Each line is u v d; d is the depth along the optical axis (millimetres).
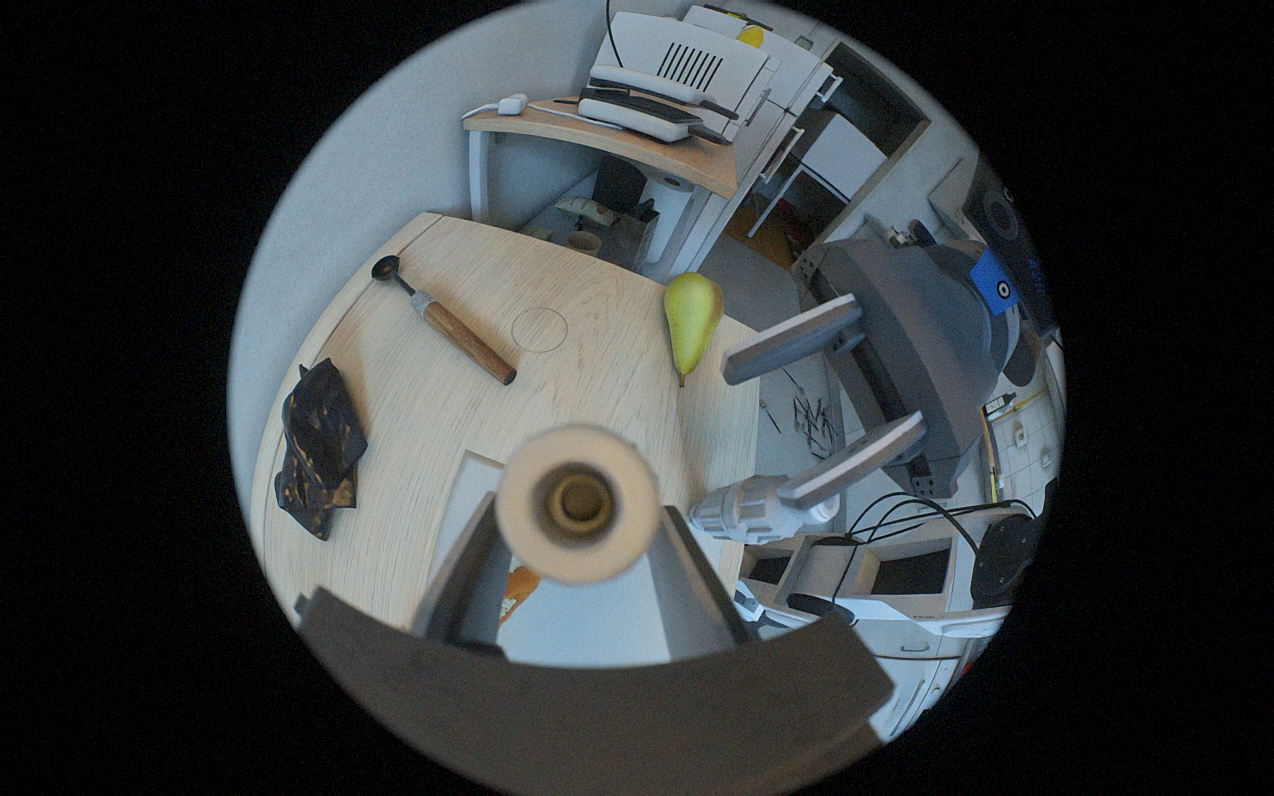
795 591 373
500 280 265
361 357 178
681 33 200
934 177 754
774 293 1846
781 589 413
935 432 63
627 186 681
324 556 98
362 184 131
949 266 71
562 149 554
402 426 178
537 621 158
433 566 147
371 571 120
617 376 265
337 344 168
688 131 292
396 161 158
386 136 111
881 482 978
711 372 307
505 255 281
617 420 248
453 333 204
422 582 138
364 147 92
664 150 275
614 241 514
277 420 106
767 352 89
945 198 752
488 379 222
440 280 239
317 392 116
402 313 210
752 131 726
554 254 304
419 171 210
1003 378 622
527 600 163
